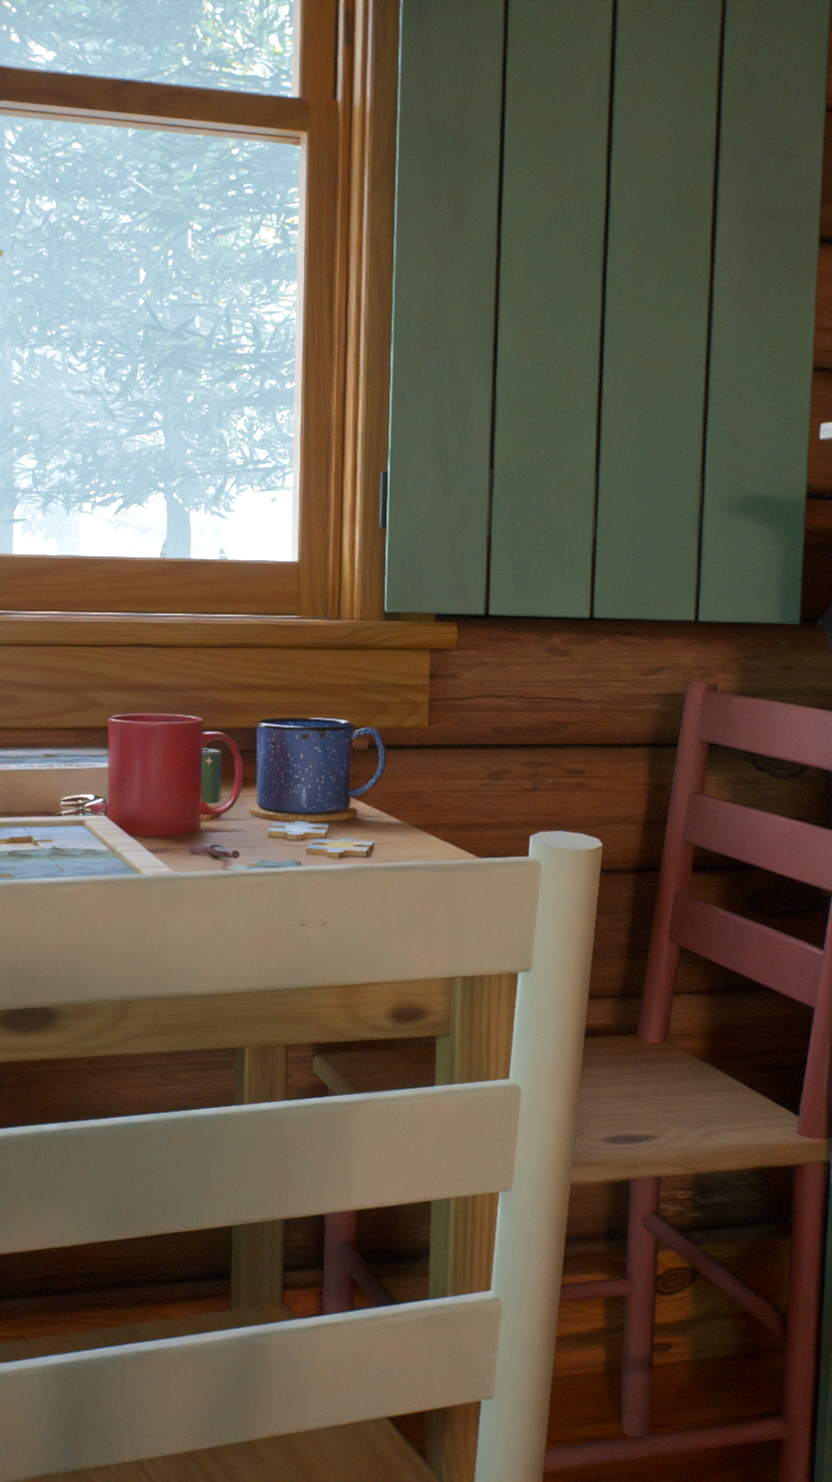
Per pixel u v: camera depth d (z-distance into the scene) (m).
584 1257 2.220
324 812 1.694
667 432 1.952
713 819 1.942
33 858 1.382
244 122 2.003
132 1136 0.803
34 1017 1.237
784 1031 2.291
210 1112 0.820
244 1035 1.285
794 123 1.916
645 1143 1.668
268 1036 1.291
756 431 1.949
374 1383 0.880
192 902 0.790
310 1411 0.869
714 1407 2.143
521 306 1.943
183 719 1.633
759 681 2.220
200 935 0.795
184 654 1.975
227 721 1.998
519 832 2.141
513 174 1.929
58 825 1.543
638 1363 2.057
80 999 0.780
